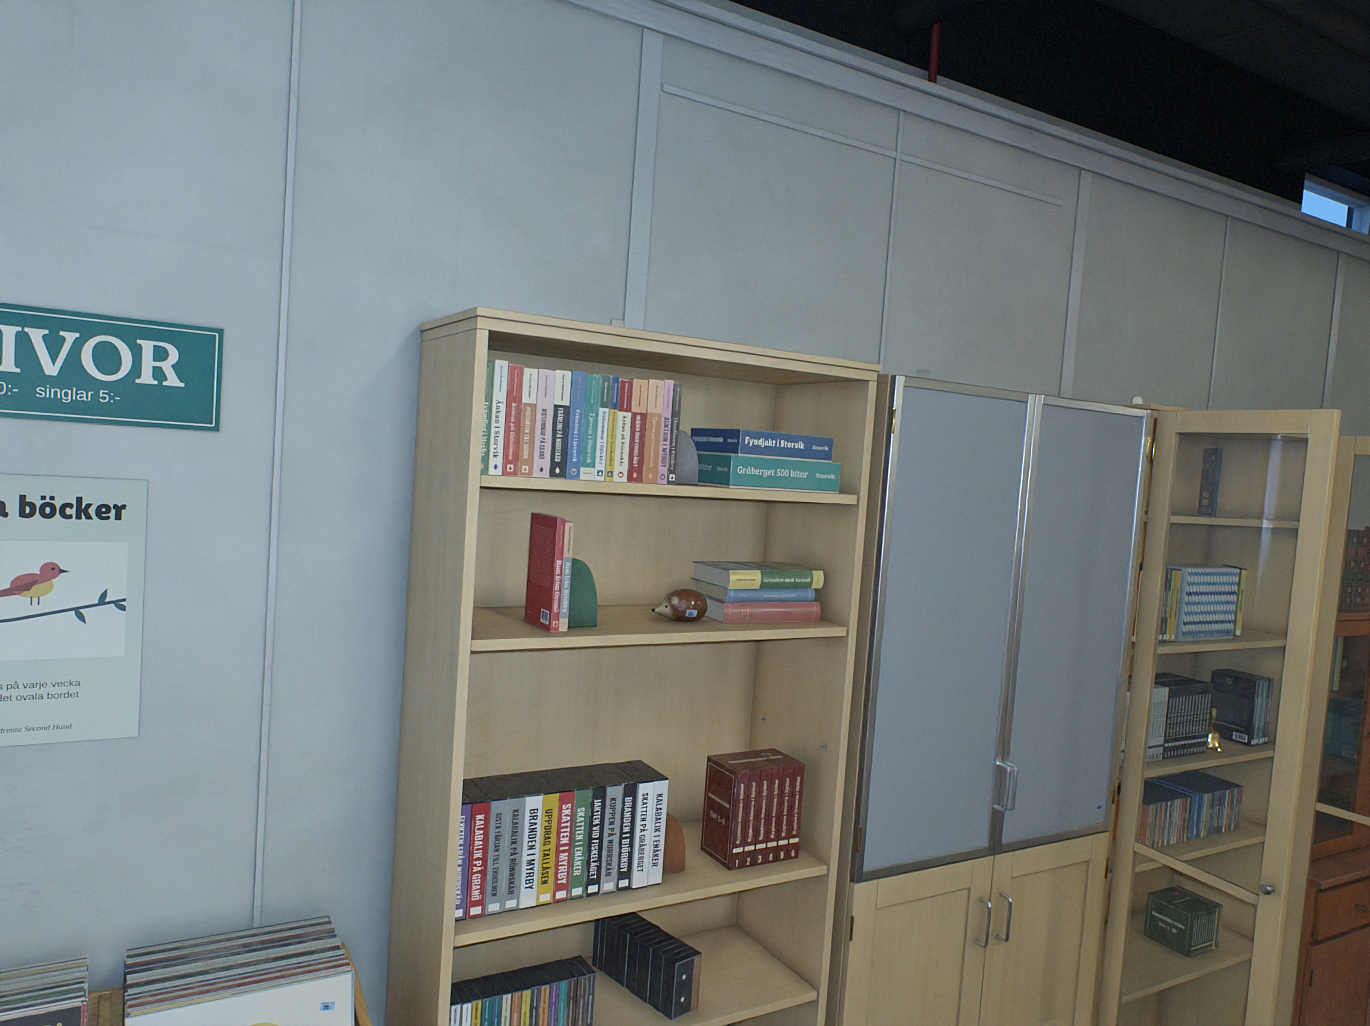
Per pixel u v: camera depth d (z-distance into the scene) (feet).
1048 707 7.306
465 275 5.941
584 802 5.649
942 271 7.888
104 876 5.243
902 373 7.769
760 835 6.320
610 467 5.501
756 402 7.021
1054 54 10.848
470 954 6.282
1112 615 7.593
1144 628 7.654
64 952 5.180
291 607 5.603
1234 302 9.917
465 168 5.884
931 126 7.696
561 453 5.356
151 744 5.302
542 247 6.172
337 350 5.607
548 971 5.804
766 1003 6.279
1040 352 8.547
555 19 6.085
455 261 5.903
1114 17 11.286
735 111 6.777
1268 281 10.185
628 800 5.795
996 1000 7.264
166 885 5.400
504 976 5.716
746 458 5.975
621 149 6.385
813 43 6.958
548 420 5.292
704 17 6.555
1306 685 6.553
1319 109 13.544
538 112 6.082
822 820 6.489
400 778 5.902
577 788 5.626
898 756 6.574
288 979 5.068
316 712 5.724
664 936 6.326
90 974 5.251
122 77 4.969
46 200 4.854
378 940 6.030
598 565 6.499
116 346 5.045
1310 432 6.582
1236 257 9.868
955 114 7.751
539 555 5.614
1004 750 7.070
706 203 6.739
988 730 6.998
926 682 6.646
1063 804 7.493
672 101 6.540
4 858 5.007
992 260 8.158
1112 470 7.440
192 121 5.142
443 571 5.273
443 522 5.299
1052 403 7.002
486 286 6.012
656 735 6.842
